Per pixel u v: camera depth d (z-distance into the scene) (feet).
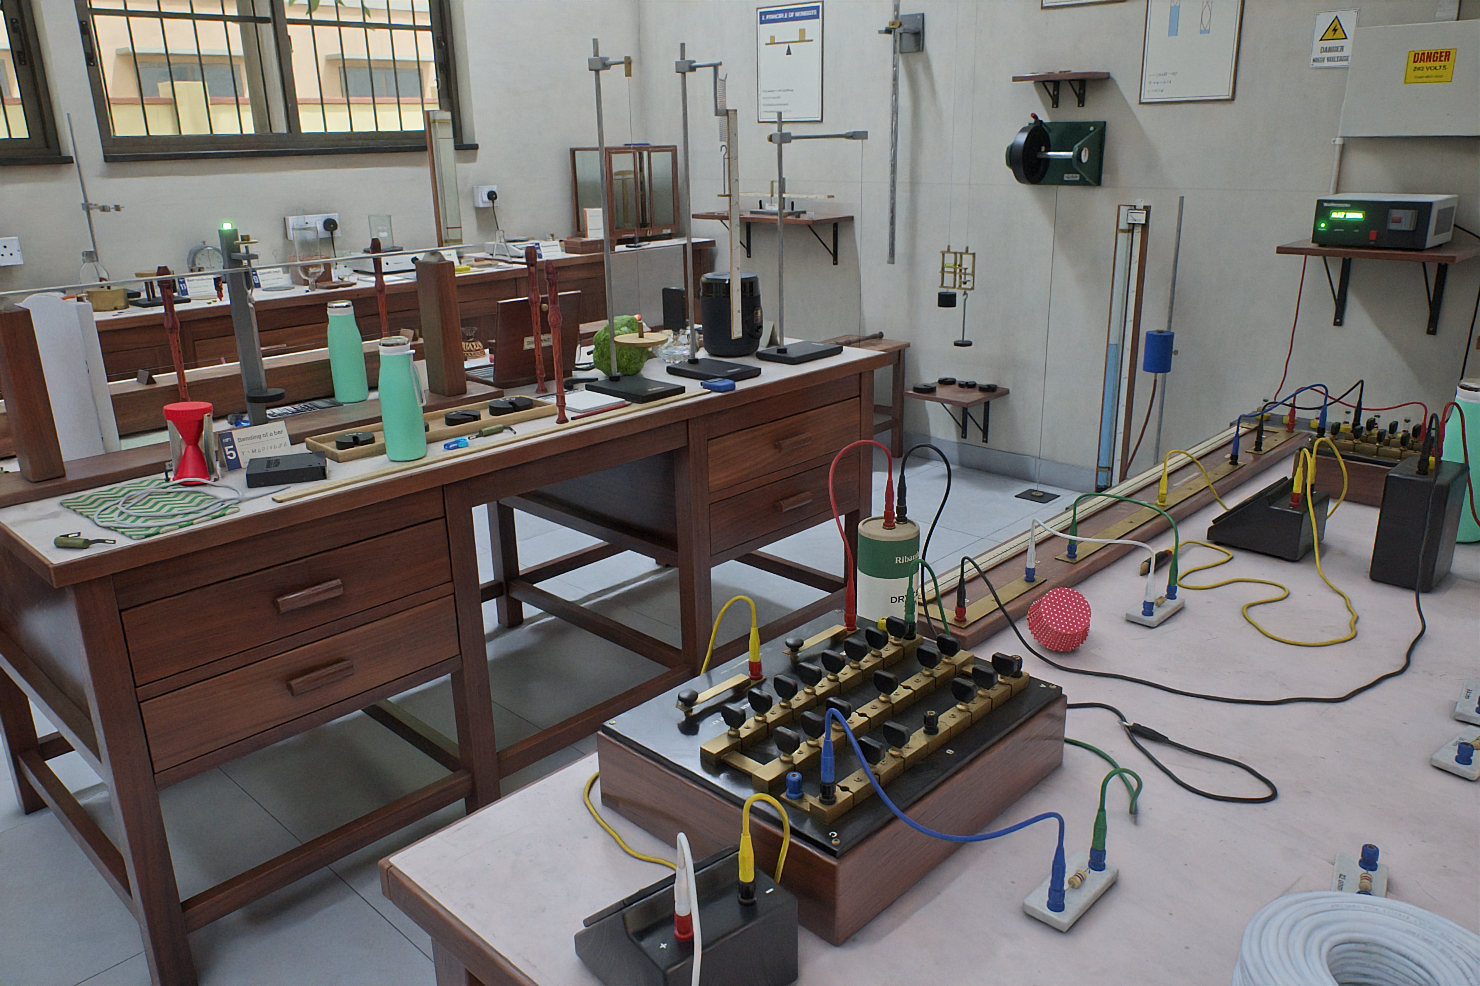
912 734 2.964
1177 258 12.094
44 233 12.237
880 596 3.889
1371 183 10.970
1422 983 2.320
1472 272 10.559
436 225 14.866
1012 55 13.273
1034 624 4.030
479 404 7.718
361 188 14.747
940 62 13.964
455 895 2.840
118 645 5.477
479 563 12.133
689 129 17.273
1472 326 10.519
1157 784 3.244
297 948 6.435
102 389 6.821
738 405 8.401
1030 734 3.150
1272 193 11.624
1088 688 3.800
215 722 5.921
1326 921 2.412
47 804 7.283
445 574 6.786
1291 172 11.450
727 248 17.308
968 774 2.926
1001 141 13.637
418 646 6.750
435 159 14.625
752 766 2.875
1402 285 10.992
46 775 7.379
